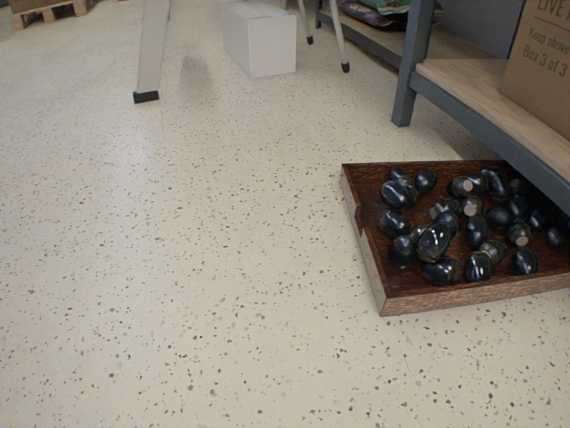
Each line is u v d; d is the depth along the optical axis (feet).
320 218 2.132
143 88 3.296
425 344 1.508
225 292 1.719
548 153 1.683
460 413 1.261
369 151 2.708
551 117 1.875
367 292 1.730
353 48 4.811
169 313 1.614
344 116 3.148
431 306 1.607
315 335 1.551
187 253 1.904
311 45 4.867
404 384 1.370
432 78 2.498
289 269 1.837
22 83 4.098
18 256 1.831
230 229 2.050
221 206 2.201
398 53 3.666
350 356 1.473
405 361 1.449
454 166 2.354
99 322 1.551
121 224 2.063
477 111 2.139
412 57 2.587
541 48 1.826
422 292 1.533
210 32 5.499
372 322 1.601
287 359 1.461
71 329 1.509
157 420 1.234
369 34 4.258
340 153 2.677
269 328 1.574
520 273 1.661
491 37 3.955
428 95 2.537
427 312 1.637
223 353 1.473
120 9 7.930
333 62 4.297
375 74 4.013
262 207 2.199
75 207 2.173
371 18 4.400
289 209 2.189
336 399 1.328
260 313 1.634
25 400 1.222
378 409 1.293
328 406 1.306
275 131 2.917
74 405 1.240
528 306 1.640
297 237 2.011
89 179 2.408
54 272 1.760
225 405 1.300
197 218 2.115
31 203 2.198
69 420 1.190
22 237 1.949
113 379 1.346
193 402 1.301
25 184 2.364
